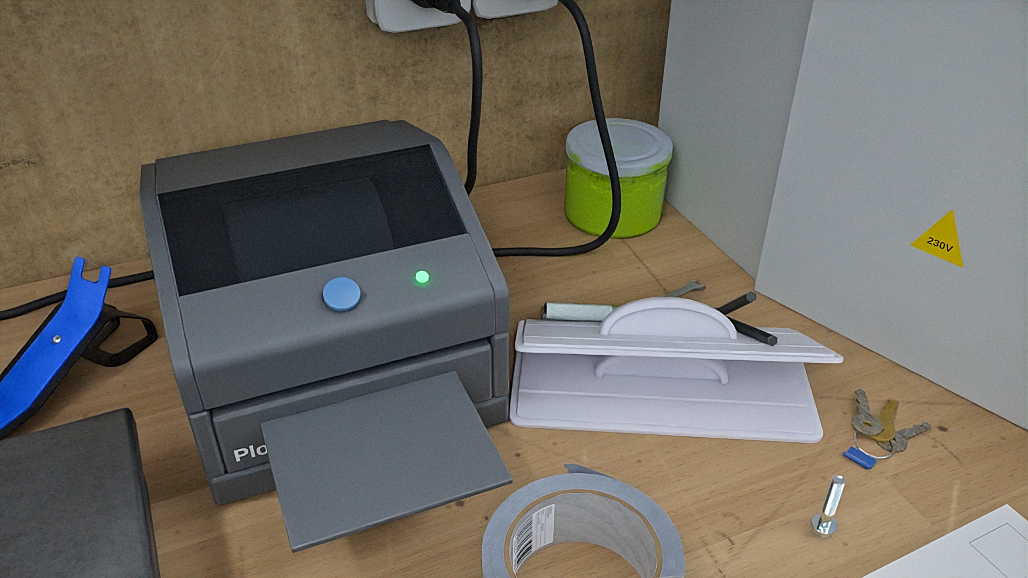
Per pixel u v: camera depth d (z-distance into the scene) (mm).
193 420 502
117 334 691
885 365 662
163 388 641
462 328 542
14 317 709
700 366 635
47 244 757
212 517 547
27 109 690
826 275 676
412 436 513
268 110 770
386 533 537
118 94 712
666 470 578
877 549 528
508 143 890
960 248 587
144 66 708
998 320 588
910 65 561
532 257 778
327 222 596
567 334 620
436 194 615
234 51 730
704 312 619
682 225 821
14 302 725
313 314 510
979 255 579
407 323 523
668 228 817
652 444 597
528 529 505
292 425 520
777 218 688
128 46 694
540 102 878
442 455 501
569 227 818
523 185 881
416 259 542
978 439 601
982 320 597
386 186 729
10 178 714
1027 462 584
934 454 590
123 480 478
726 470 578
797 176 658
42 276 771
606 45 872
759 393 630
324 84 777
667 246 792
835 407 626
